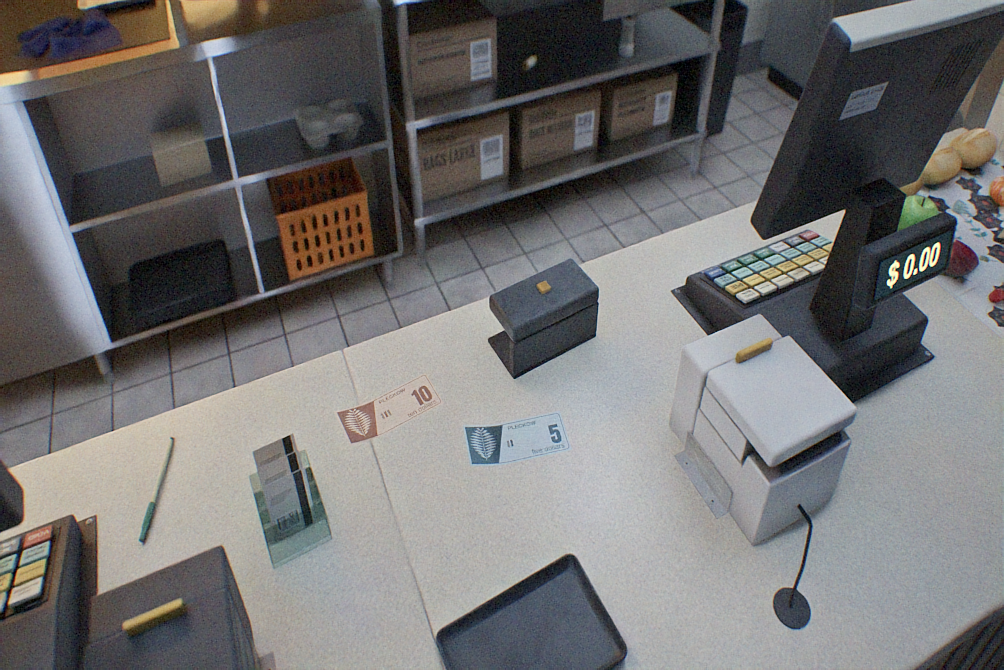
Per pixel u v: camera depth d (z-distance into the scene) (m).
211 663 0.650
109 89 2.190
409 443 1.013
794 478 0.856
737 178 3.310
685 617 0.835
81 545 0.892
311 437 1.021
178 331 2.599
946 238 0.960
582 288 1.108
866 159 0.967
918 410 1.052
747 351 0.910
